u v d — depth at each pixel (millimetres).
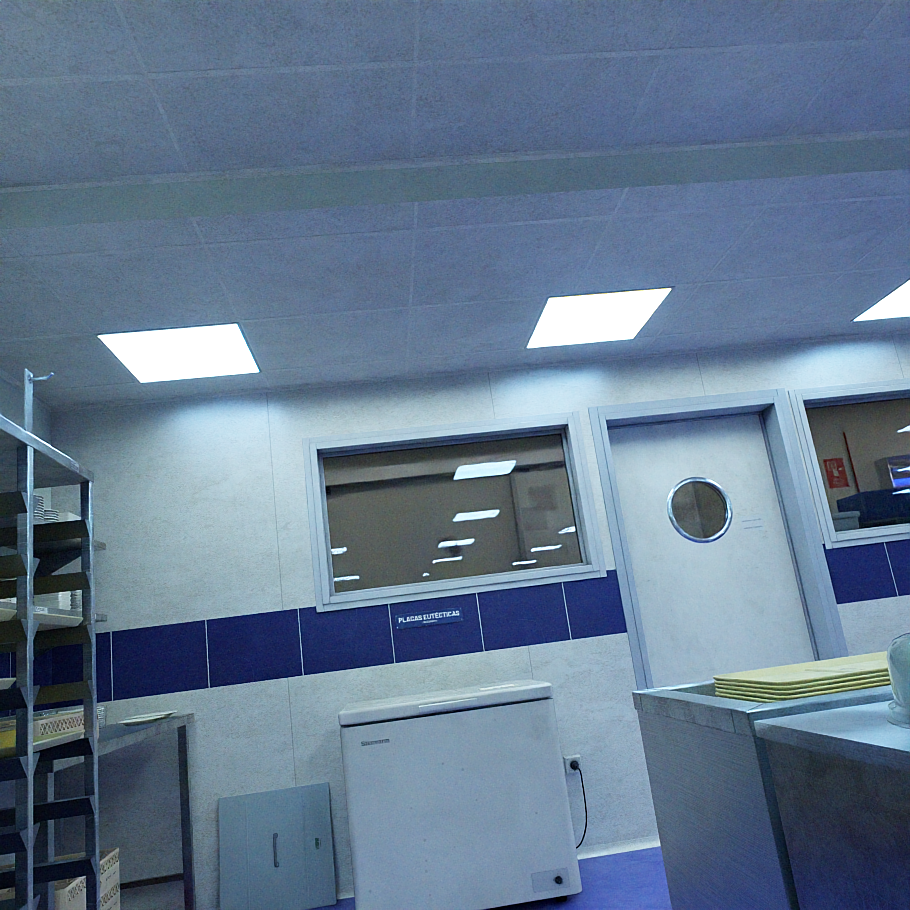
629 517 4201
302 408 4026
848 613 3999
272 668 3698
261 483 3912
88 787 1837
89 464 3863
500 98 2307
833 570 4049
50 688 1856
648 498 4236
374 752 3065
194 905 3339
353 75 2139
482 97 2293
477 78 2212
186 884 3346
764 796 1199
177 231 2512
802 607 4158
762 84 2398
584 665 3823
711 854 1435
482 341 3781
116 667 3641
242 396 4015
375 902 2935
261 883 3392
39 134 2207
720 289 3534
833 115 2600
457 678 3758
